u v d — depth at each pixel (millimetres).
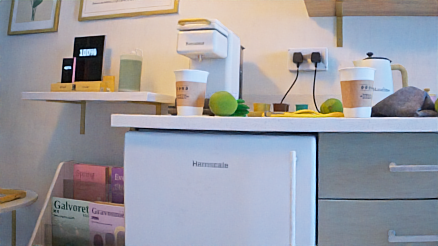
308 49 1184
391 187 679
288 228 684
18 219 1293
